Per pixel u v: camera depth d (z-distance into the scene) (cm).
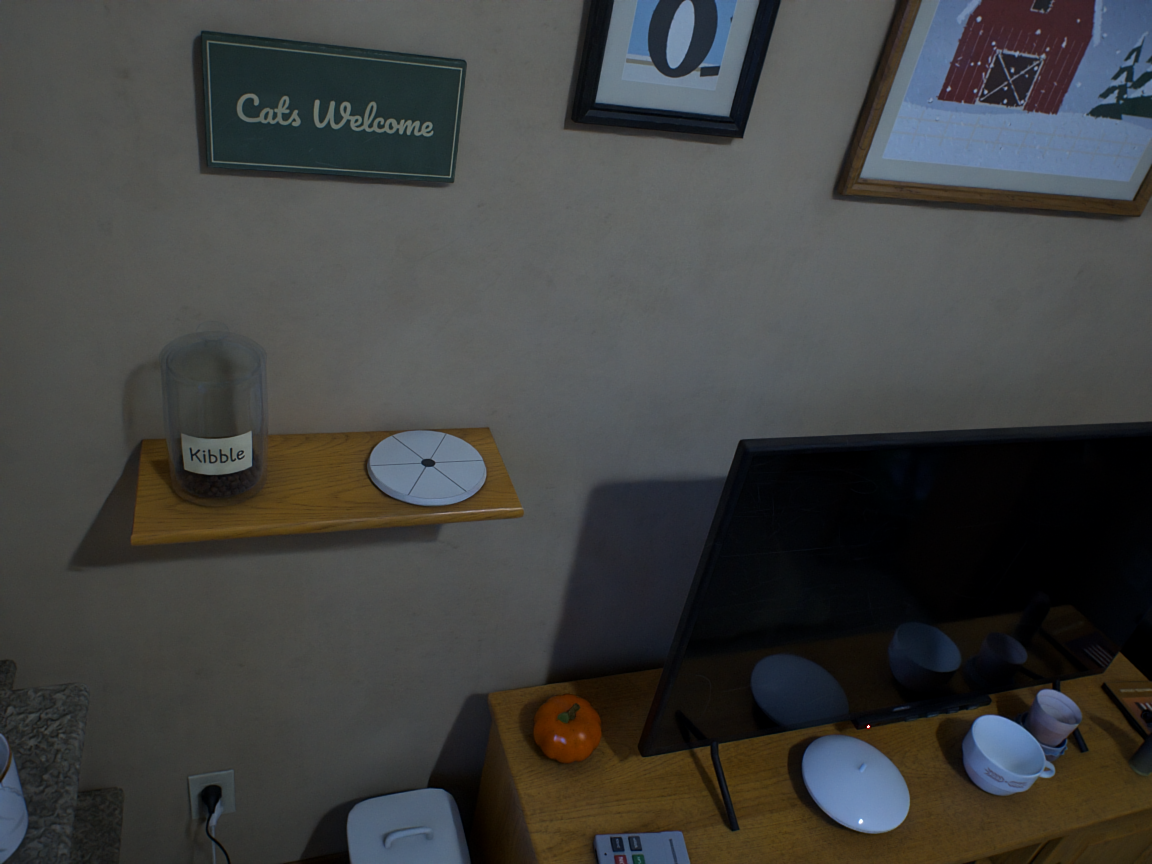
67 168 88.2
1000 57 113.5
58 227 91.0
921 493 117.7
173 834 150.6
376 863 143.0
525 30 94.5
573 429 127.8
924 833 138.5
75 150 87.5
